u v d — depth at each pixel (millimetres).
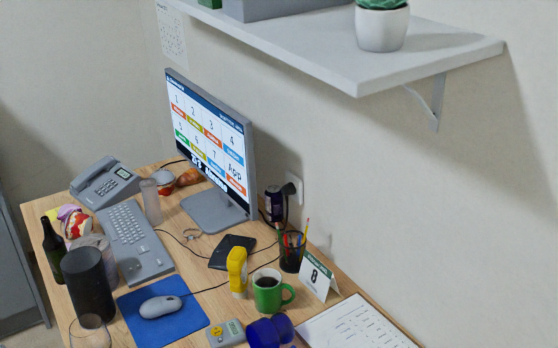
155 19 2285
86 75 2450
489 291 1018
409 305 1267
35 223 1768
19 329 2326
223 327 1305
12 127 2377
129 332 1336
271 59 1493
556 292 882
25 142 2436
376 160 1207
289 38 881
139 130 2713
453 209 1036
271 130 1629
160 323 1352
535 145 832
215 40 1794
